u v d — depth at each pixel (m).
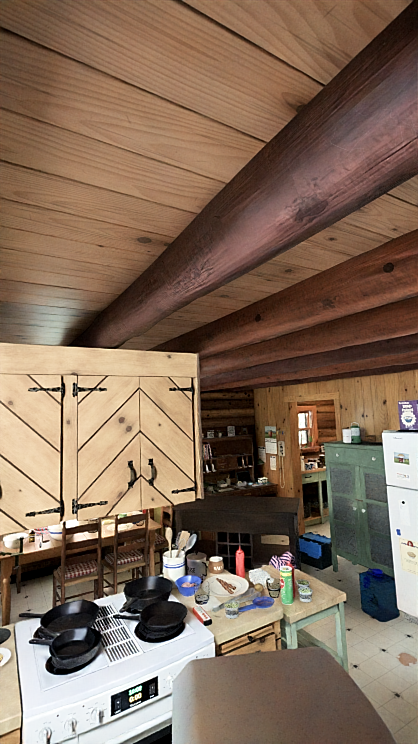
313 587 2.239
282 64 0.540
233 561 3.939
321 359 2.916
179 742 1.139
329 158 0.554
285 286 1.500
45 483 1.615
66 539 3.571
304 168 0.589
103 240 1.050
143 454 1.849
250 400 6.460
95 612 1.820
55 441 1.653
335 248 1.162
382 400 4.338
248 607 1.903
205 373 3.353
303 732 1.105
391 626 3.272
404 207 0.938
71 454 1.702
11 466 1.558
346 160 0.542
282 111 0.622
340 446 4.350
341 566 4.527
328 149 0.548
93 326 1.799
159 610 1.832
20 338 2.283
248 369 3.725
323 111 0.537
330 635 3.171
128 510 1.782
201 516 3.903
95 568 3.538
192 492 1.960
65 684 1.405
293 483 5.574
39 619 1.863
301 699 1.229
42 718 1.296
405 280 1.087
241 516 3.791
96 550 4.936
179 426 1.964
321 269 1.331
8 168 0.737
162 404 1.929
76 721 1.337
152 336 2.362
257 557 3.861
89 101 0.589
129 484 1.793
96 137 0.664
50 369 1.693
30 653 1.598
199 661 1.431
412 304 1.670
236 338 1.832
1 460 1.542
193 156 0.722
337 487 4.366
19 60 0.519
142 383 1.887
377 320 1.822
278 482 5.875
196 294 1.052
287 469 5.703
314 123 0.553
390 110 0.471
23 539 3.288
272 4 0.460
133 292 1.294
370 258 1.157
